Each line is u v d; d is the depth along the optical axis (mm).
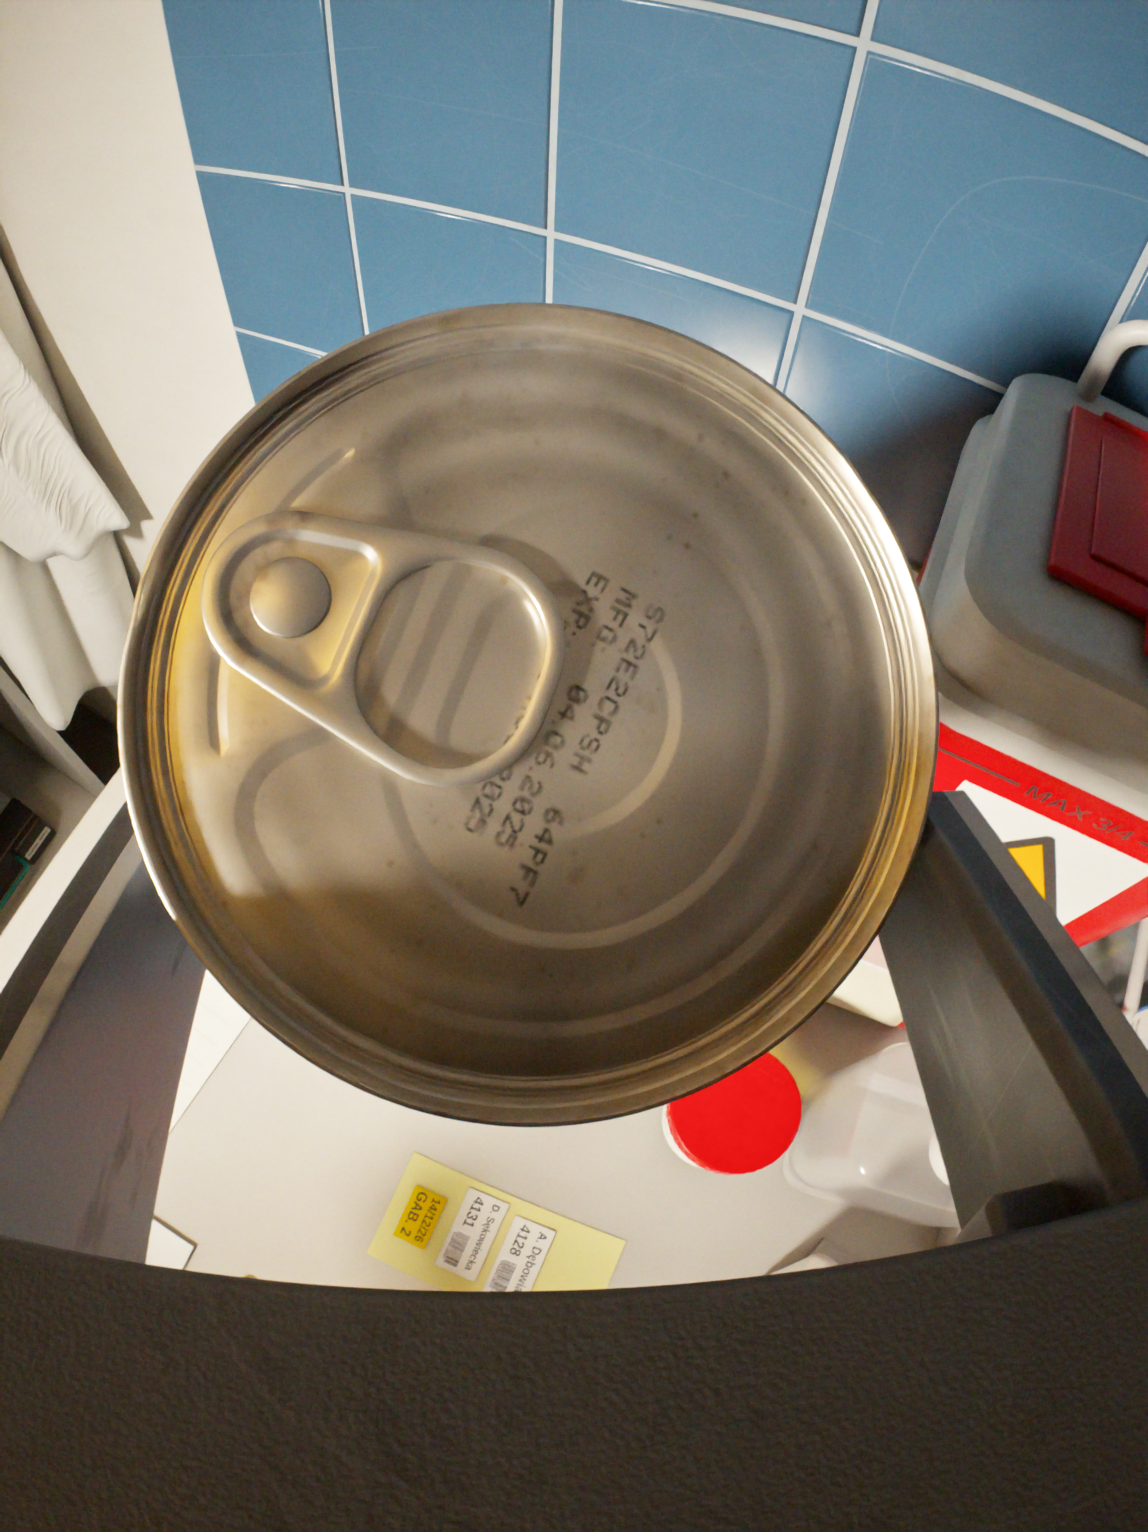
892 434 305
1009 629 183
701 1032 90
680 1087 87
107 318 466
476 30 236
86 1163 62
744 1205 395
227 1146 386
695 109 235
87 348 503
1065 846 228
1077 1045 64
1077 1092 61
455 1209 383
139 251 403
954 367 272
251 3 248
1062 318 237
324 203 324
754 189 251
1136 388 242
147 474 607
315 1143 393
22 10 278
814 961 93
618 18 217
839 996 423
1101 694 180
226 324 427
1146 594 187
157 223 380
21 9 278
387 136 285
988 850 90
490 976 85
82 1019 66
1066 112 186
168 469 586
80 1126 63
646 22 215
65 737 1447
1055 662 180
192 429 528
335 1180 385
